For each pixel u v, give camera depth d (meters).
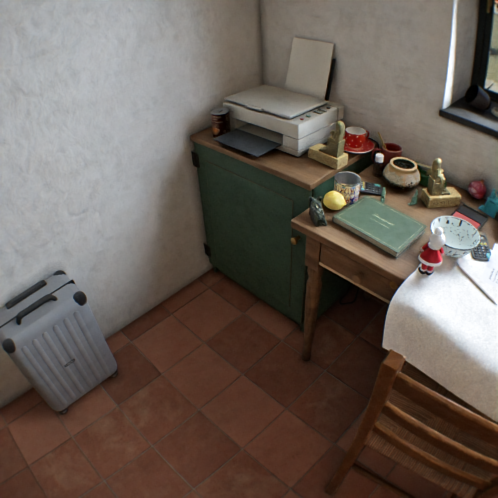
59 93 1.185
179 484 1.268
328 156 1.374
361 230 1.147
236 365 1.698
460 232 1.085
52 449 1.355
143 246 1.770
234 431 1.446
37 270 1.410
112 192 1.530
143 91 1.424
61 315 1.284
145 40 1.320
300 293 1.653
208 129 1.706
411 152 1.469
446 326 0.863
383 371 0.664
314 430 1.427
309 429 1.433
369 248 1.116
